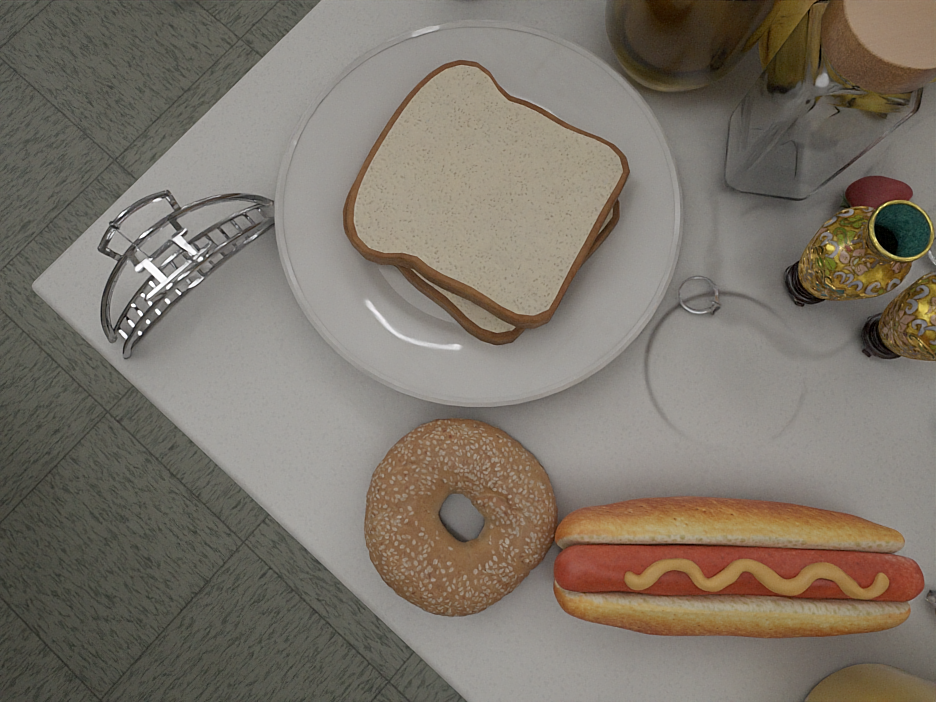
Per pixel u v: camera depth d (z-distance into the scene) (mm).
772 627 276
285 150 334
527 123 324
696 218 348
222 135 357
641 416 331
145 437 1067
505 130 323
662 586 273
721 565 274
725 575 270
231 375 335
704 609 273
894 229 277
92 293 342
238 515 1046
